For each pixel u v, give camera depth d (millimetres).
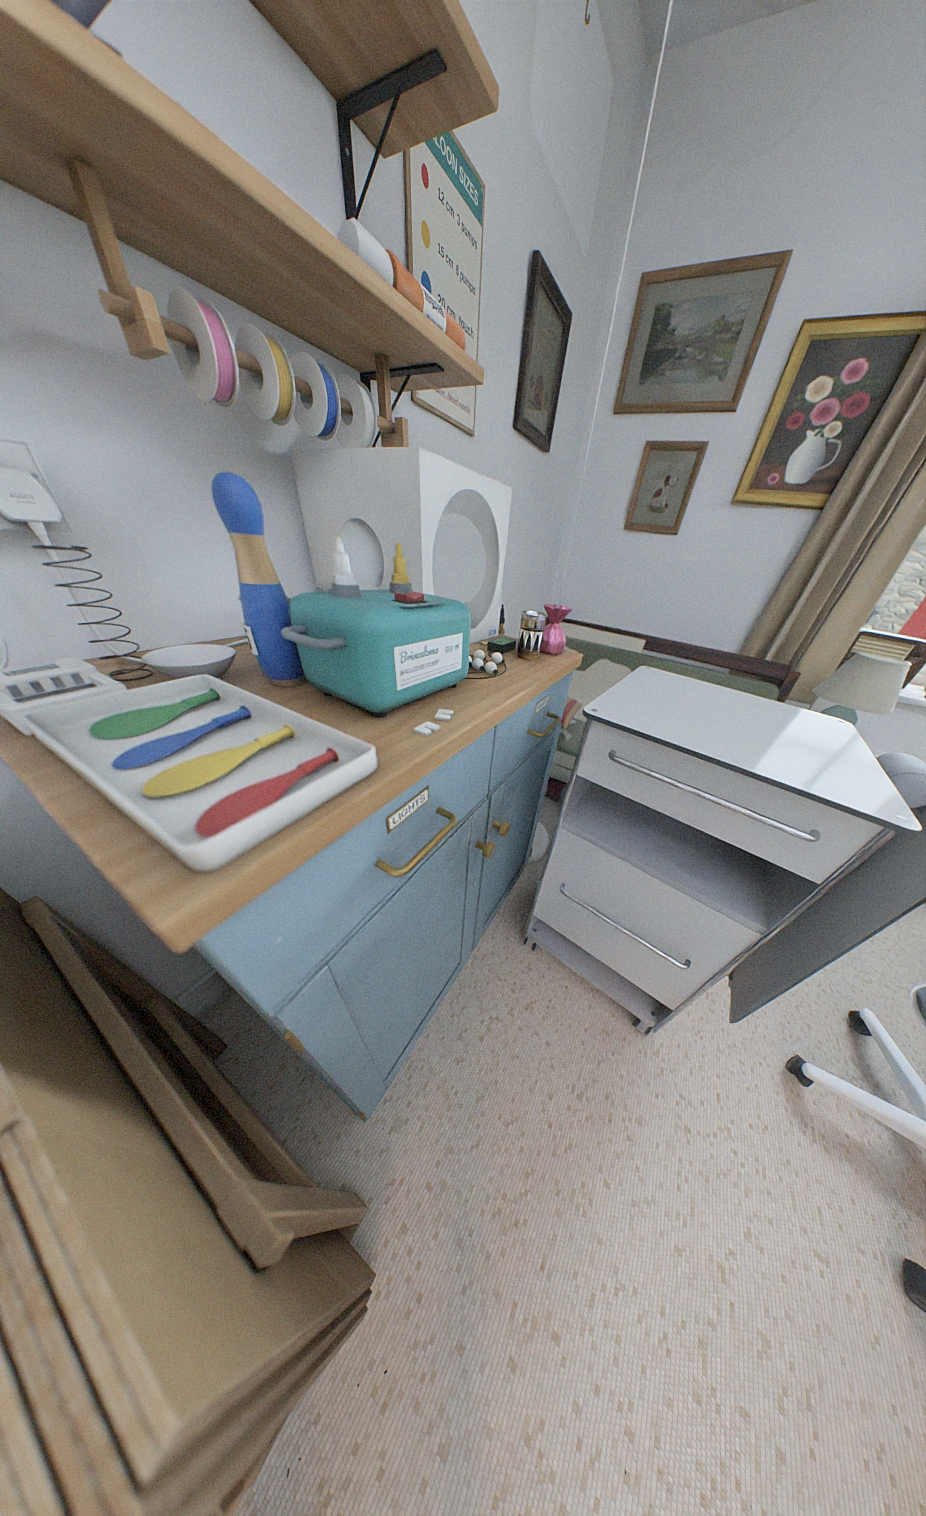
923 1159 760
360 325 478
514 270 843
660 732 512
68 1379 121
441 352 526
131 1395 120
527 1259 601
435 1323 540
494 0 563
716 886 614
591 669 1677
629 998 884
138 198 304
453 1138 718
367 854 337
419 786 377
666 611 1659
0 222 300
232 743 320
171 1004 634
